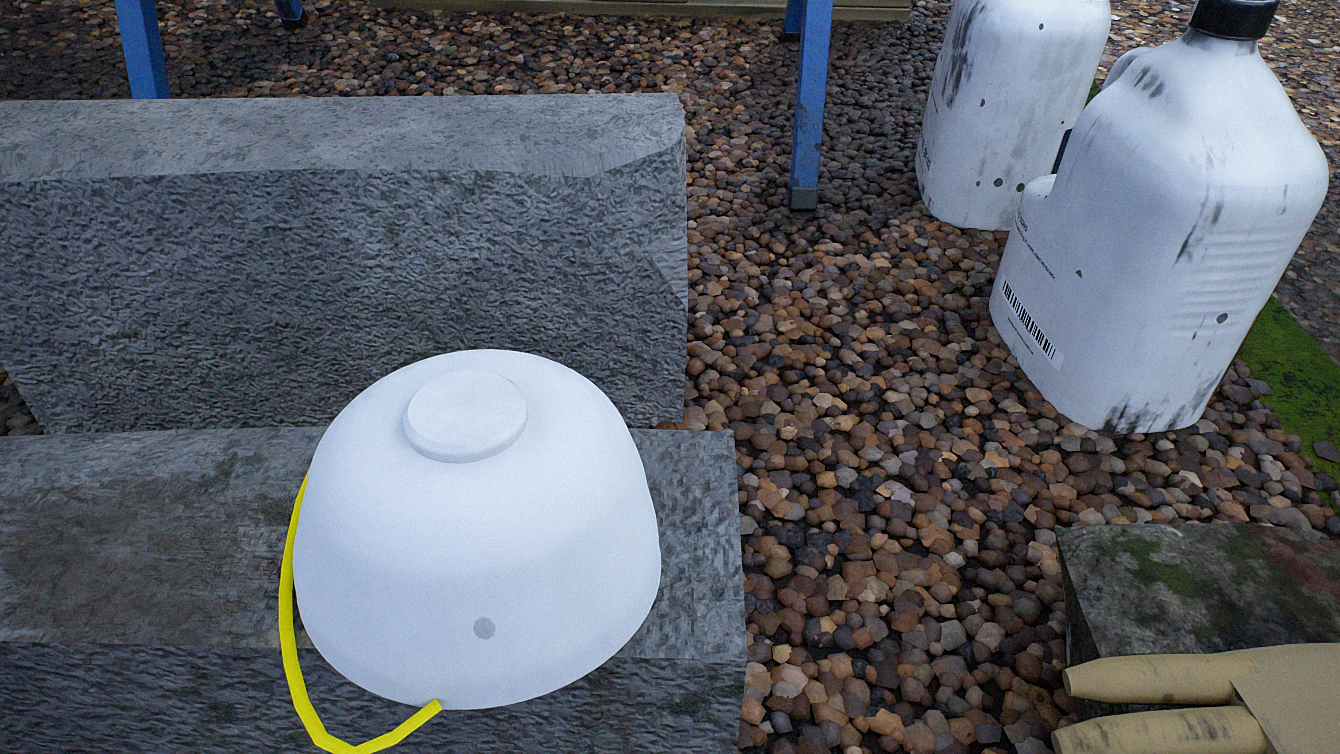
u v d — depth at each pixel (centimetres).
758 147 98.8
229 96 106.8
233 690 28.3
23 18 124.6
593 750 30.4
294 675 25.7
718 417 65.0
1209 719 36.8
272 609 27.7
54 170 50.2
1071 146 61.3
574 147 52.6
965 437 64.4
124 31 83.1
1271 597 44.8
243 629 27.1
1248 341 74.1
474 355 28.5
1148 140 54.8
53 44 118.0
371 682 25.1
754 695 48.3
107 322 55.2
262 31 123.2
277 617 27.5
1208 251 54.3
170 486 31.4
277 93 107.6
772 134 101.5
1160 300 57.0
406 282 54.9
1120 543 47.7
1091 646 43.1
